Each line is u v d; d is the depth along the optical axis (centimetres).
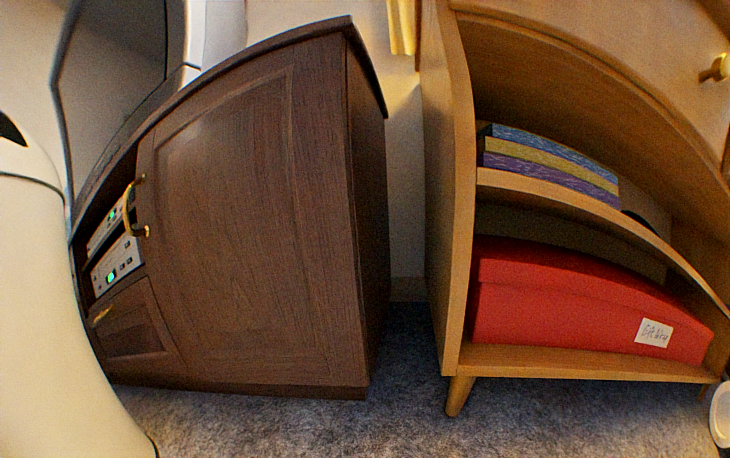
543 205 24.2
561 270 24.2
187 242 21.8
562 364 28.8
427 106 26.2
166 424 39.0
